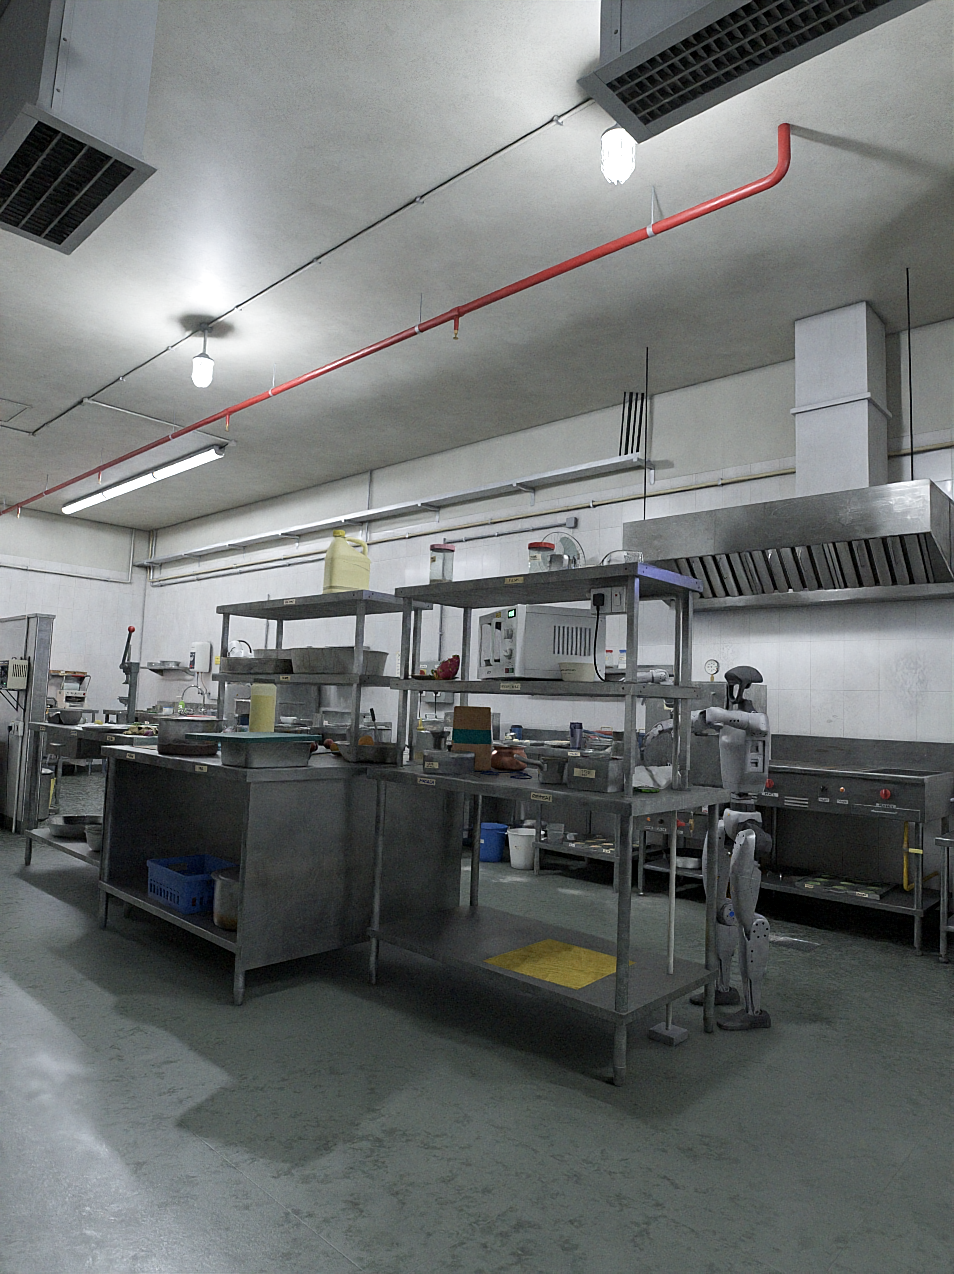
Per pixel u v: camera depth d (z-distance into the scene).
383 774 3.152
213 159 3.390
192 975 3.144
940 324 4.515
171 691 10.553
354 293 4.510
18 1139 1.915
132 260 4.222
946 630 4.368
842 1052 2.635
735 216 3.651
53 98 1.594
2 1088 2.160
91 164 1.726
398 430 6.795
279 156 3.361
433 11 2.604
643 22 1.292
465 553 7.001
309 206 3.709
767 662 5.057
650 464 5.716
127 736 3.984
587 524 6.123
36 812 6.031
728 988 3.076
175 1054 2.438
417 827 3.503
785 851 4.871
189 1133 1.994
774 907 4.650
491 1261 1.571
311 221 3.828
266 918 2.934
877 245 3.815
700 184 3.437
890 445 4.654
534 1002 3.016
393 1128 2.068
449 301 4.563
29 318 4.923
